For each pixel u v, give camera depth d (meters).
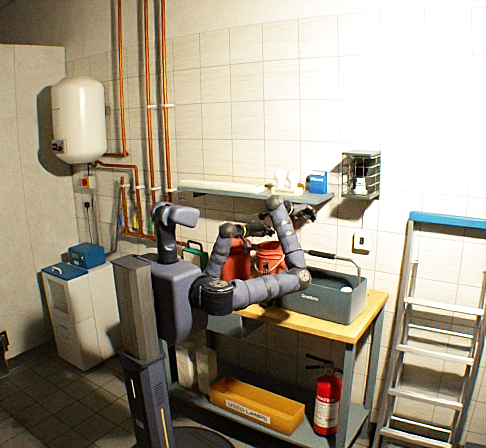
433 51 1.626
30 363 2.911
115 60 2.640
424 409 1.980
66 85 2.446
